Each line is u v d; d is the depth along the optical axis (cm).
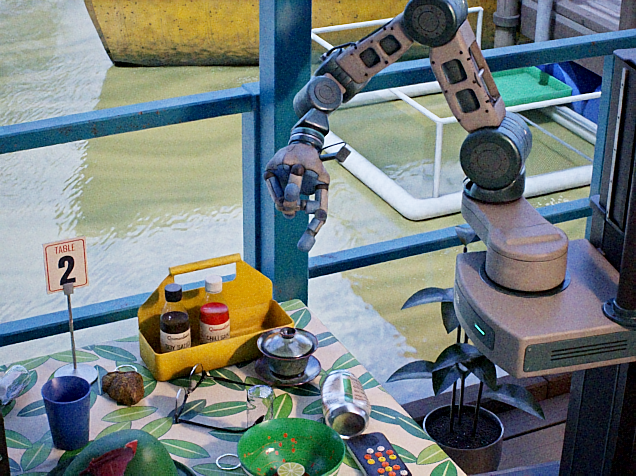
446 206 547.5
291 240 276.4
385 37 228.0
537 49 296.2
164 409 208.7
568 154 571.0
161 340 216.7
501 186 229.2
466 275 225.3
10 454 197.1
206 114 265.6
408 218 546.8
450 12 219.3
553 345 209.3
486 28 722.0
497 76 667.5
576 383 250.4
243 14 685.4
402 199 547.9
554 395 345.3
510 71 669.8
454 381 287.7
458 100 228.5
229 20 687.2
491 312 214.3
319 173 222.6
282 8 252.1
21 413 206.8
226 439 201.8
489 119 226.1
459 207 550.6
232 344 218.2
